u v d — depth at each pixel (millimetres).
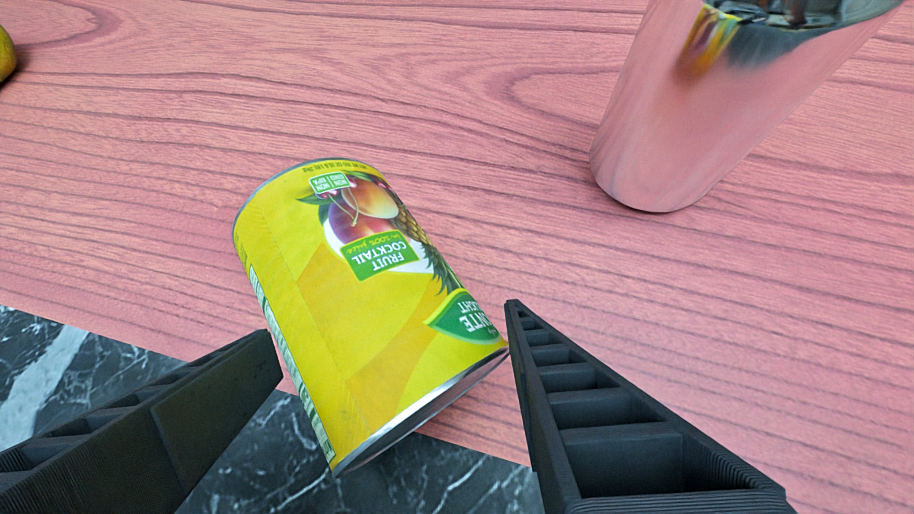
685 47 111
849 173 186
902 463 136
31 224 236
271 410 172
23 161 262
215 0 323
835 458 138
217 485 161
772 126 127
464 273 187
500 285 182
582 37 250
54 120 278
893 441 139
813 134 198
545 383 66
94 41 317
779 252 173
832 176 186
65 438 68
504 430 155
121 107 275
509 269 185
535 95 233
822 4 88
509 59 249
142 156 250
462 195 207
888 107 199
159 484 78
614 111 157
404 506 150
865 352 152
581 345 166
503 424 156
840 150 192
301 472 160
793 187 186
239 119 255
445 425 159
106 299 206
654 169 154
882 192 180
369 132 236
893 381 147
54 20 340
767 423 146
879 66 211
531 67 243
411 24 277
